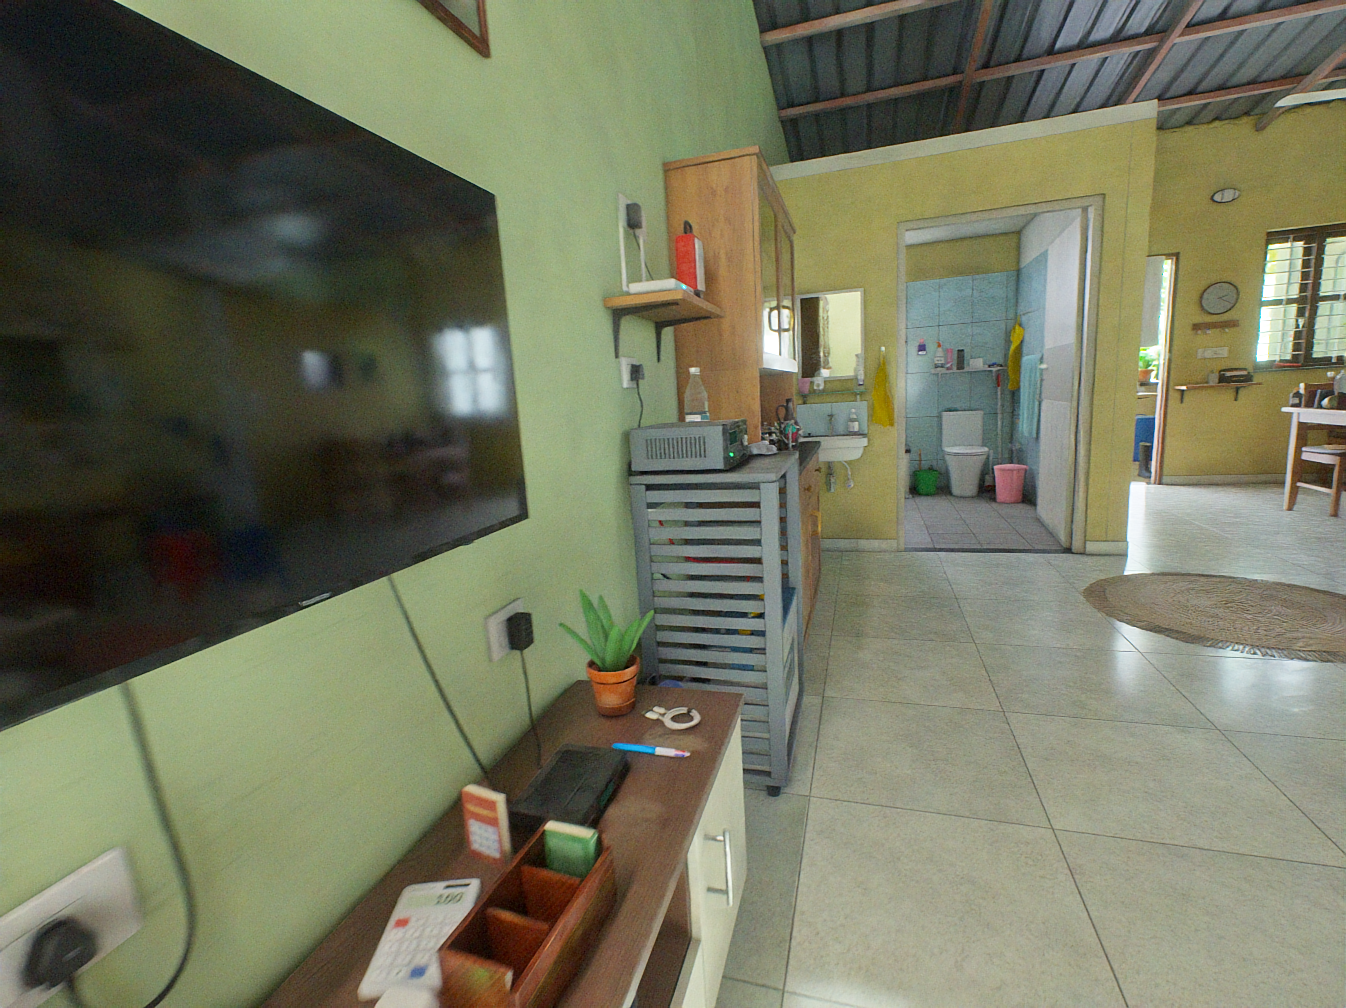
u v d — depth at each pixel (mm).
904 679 2419
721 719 1239
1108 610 2976
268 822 722
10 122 457
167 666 619
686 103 2445
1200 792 1683
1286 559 3555
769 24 4125
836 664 2585
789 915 1373
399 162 836
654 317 1941
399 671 925
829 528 4340
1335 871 1402
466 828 899
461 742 1064
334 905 810
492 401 1039
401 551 834
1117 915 1323
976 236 6028
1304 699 2105
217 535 598
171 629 558
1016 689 2289
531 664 1287
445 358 924
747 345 2188
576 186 1505
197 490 581
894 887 1431
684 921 1027
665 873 850
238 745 688
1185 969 1197
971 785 1769
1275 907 1320
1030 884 1416
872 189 3876
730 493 1624
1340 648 2436
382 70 902
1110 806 1651
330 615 807
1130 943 1258
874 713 2185
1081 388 3787
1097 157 3515
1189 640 2593
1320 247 5382
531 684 1287
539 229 1332
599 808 966
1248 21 4123
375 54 889
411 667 949
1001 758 1885
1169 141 5475
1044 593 3257
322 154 718
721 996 1200
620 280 1771
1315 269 5418
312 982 722
